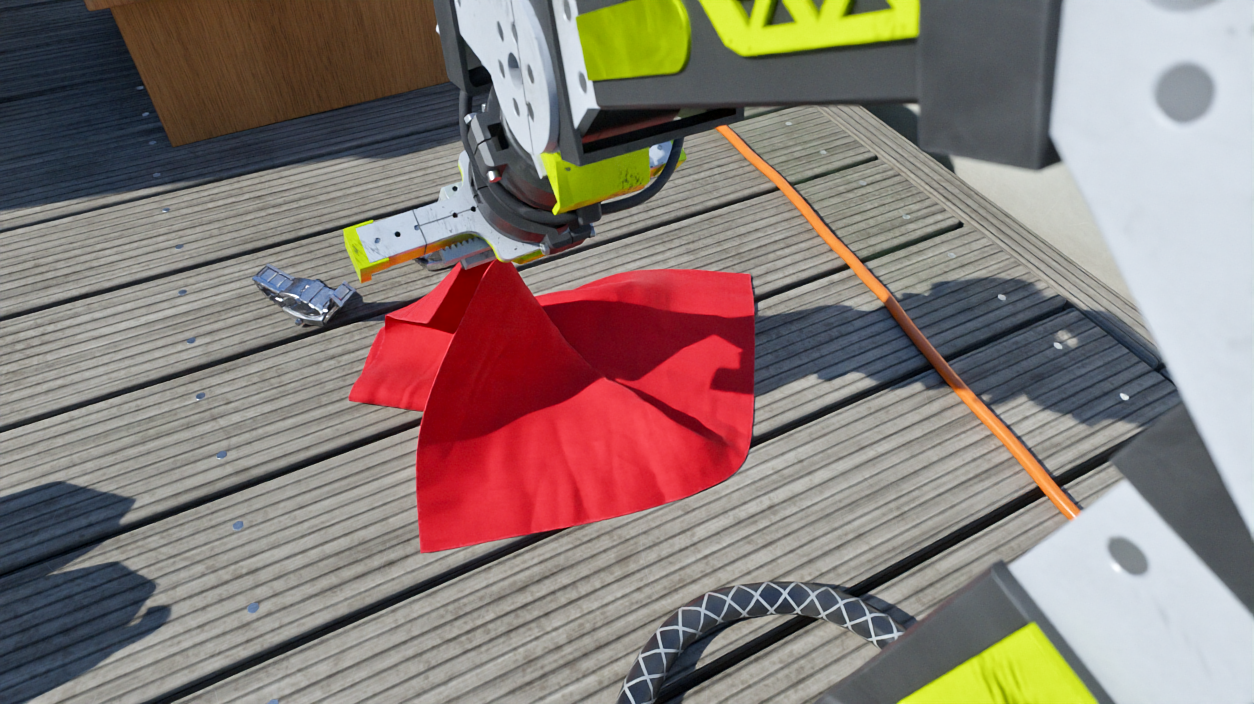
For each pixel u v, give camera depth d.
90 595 0.474
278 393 0.585
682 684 0.461
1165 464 0.100
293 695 0.438
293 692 0.439
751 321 0.647
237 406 0.576
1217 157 0.080
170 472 0.536
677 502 0.530
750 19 0.141
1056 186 1.100
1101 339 0.647
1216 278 0.084
